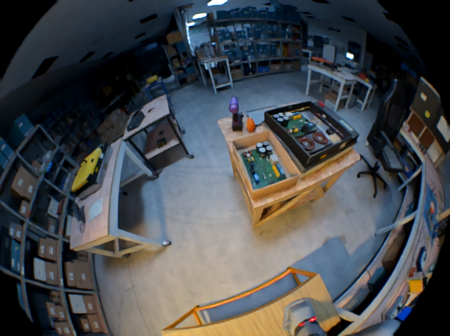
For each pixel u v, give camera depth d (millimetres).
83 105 3744
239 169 676
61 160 2050
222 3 2081
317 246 952
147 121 1280
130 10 903
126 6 679
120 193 1735
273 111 672
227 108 2497
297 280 756
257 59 2840
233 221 1315
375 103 1855
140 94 5643
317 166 536
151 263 1204
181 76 3857
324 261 845
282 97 2413
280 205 1059
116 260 1262
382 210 787
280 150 619
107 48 2363
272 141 680
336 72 1406
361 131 1487
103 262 1255
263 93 2631
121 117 3010
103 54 2669
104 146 996
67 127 2471
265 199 561
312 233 1037
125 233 784
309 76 1922
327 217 1065
